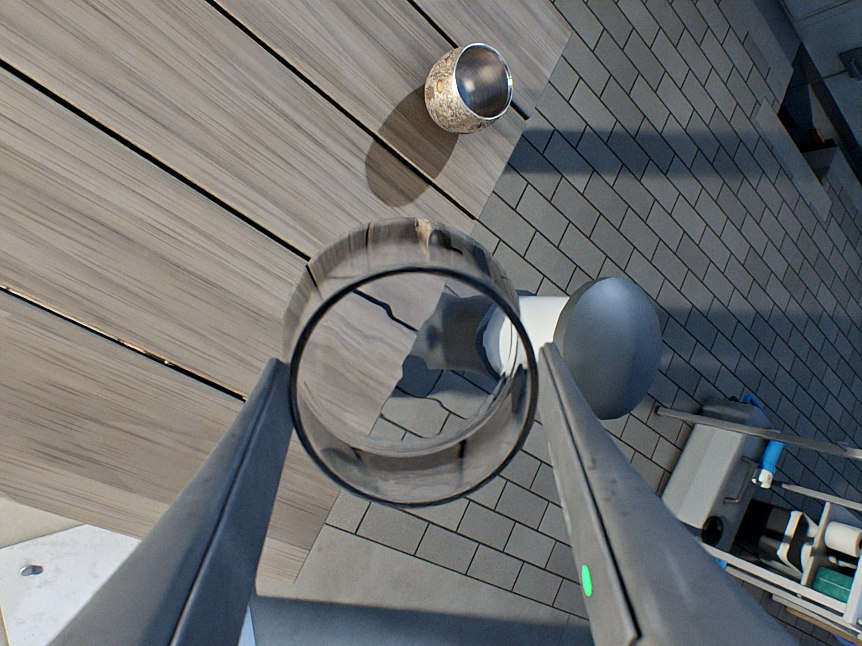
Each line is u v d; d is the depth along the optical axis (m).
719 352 2.174
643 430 1.959
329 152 0.510
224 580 0.101
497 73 0.539
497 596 1.651
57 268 0.407
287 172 0.491
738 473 1.938
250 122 0.472
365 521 1.402
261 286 0.486
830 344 2.658
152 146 0.434
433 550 1.518
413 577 1.490
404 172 0.552
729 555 1.563
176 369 0.470
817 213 2.508
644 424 1.960
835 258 2.627
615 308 0.531
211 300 0.465
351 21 0.513
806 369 2.550
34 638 1.038
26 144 0.393
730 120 2.110
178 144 0.444
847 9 2.140
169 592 0.089
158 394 0.448
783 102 2.656
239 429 0.122
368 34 0.523
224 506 0.106
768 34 2.207
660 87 1.886
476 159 0.597
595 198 1.757
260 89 0.474
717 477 1.901
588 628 1.875
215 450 0.117
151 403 0.446
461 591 1.579
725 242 2.146
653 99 1.871
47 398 0.409
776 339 2.393
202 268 0.459
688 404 2.089
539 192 1.633
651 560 0.089
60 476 0.417
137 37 0.424
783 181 2.338
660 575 0.086
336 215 0.518
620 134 1.798
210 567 0.095
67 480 0.419
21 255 0.396
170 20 0.435
